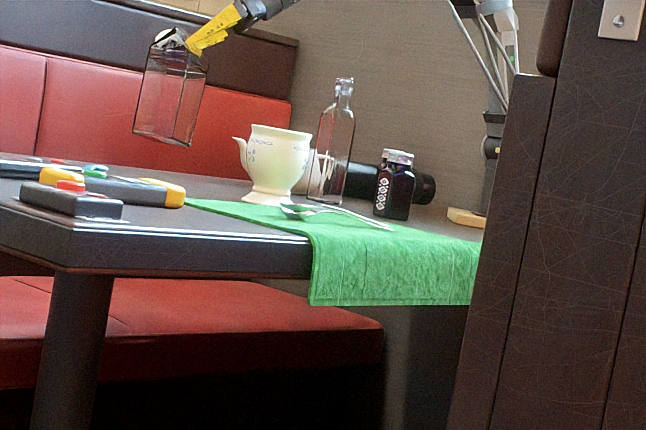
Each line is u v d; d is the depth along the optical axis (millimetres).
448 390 2528
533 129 685
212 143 2665
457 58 2566
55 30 2339
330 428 2646
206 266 1158
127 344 2052
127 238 1075
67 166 1415
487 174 2023
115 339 2032
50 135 2333
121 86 2447
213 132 2661
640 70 643
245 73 2754
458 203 2541
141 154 2514
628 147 645
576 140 667
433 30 2613
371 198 2138
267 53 2796
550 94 680
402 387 2609
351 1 2775
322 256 1273
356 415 2689
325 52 2819
